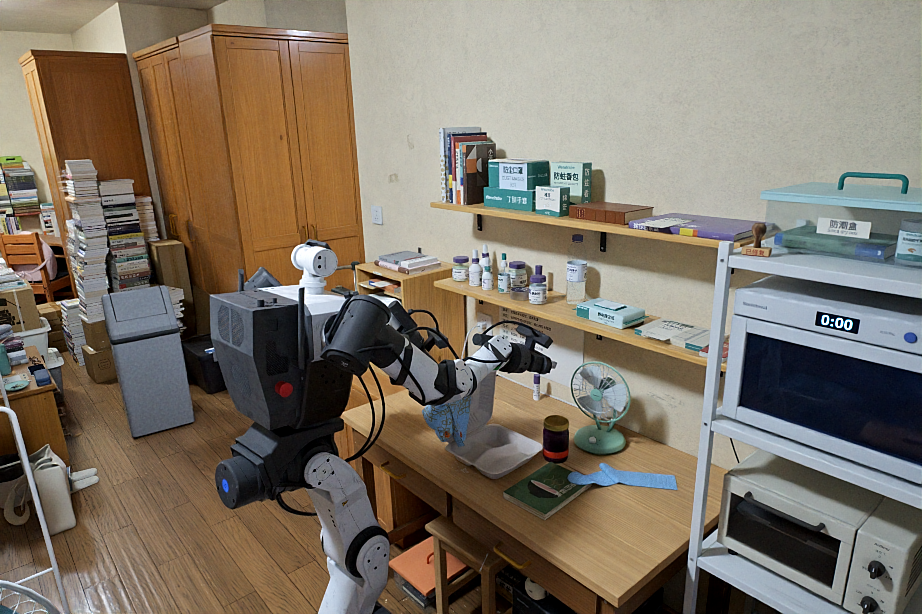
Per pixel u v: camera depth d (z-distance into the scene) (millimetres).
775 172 1501
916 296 996
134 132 4785
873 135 1330
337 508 1569
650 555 1438
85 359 4478
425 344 1757
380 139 2770
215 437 3579
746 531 1469
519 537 1538
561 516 1587
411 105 2544
